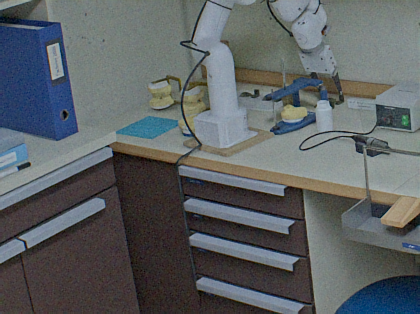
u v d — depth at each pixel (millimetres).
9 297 2359
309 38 2828
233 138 2709
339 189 2428
